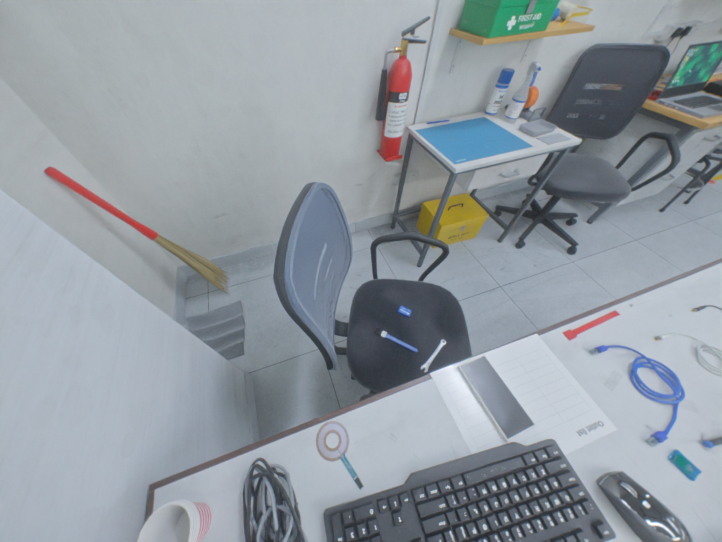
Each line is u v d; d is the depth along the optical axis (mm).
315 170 1414
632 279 1601
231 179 1295
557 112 1530
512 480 429
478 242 1823
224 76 974
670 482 440
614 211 1993
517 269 1668
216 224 1471
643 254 1723
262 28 907
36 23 742
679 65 1324
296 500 427
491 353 583
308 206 666
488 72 1310
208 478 457
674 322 619
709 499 426
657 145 1499
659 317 628
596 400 520
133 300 579
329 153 1364
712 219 1915
